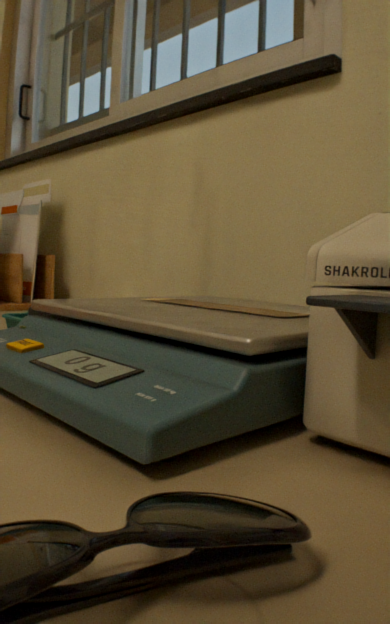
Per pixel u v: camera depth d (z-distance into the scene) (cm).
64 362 34.1
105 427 25.5
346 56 57.5
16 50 135.1
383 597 14.9
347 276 26.6
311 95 61.3
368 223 30.7
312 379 28.4
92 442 28.1
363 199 56.4
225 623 13.6
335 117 58.9
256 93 67.5
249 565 16.7
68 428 30.3
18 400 35.8
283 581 15.8
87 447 27.3
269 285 66.5
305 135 62.1
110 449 27.2
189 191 78.2
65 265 108.4
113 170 94.0
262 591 15.2
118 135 92.7
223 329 31.7
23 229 101.4
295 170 63.3
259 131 67.6
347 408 26.7
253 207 68.5
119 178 92.6
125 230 91.4
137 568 16.3
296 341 31.1
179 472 24.5
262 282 67.4
